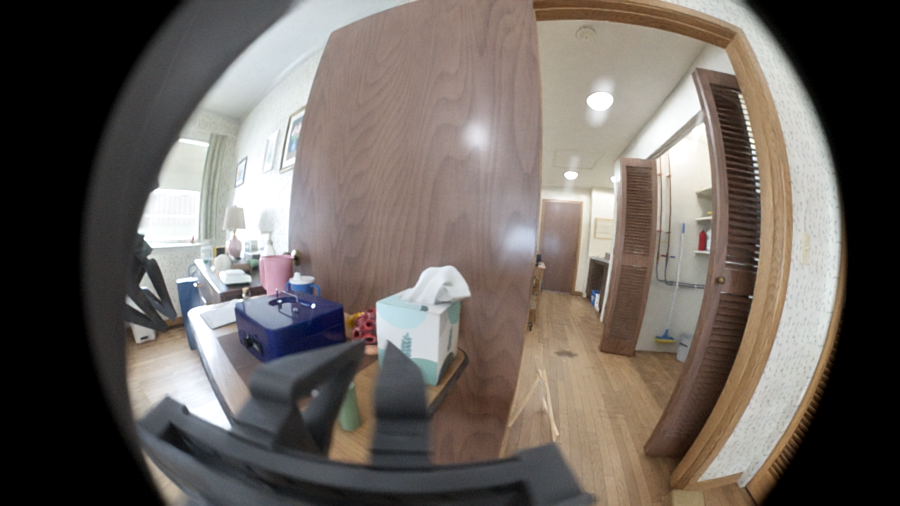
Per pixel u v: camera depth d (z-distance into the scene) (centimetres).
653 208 156.3
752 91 23.5
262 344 25.6
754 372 30.0
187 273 128.2
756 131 29.1
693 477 35.0
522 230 51.8
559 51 99.9
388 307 32.1
